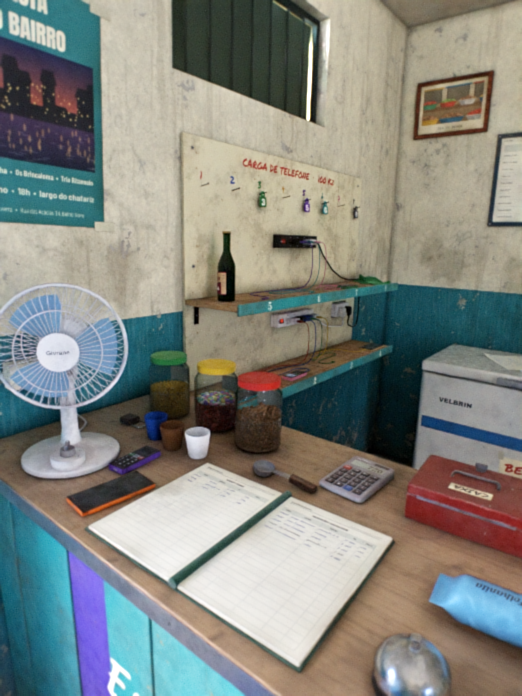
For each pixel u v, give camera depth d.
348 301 2.458
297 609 0.604
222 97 1.540
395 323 2.879
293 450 1.092
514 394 1.988
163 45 1.326
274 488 0.921
